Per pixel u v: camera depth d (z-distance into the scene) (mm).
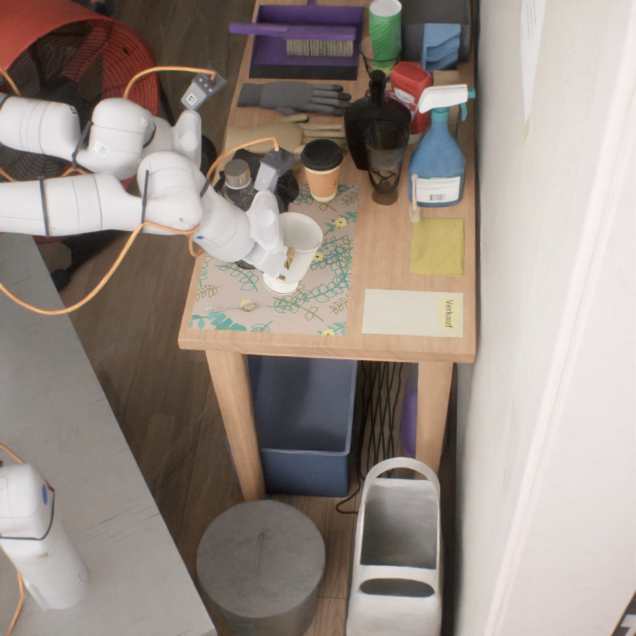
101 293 2820
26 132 1275
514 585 1062
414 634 1894
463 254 1838
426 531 2149
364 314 1758
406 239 1870
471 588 1649
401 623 1868
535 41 1076
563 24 868
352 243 1868
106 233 2913
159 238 2946
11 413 1780
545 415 828
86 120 2592
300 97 2108
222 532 2044
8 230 1184
